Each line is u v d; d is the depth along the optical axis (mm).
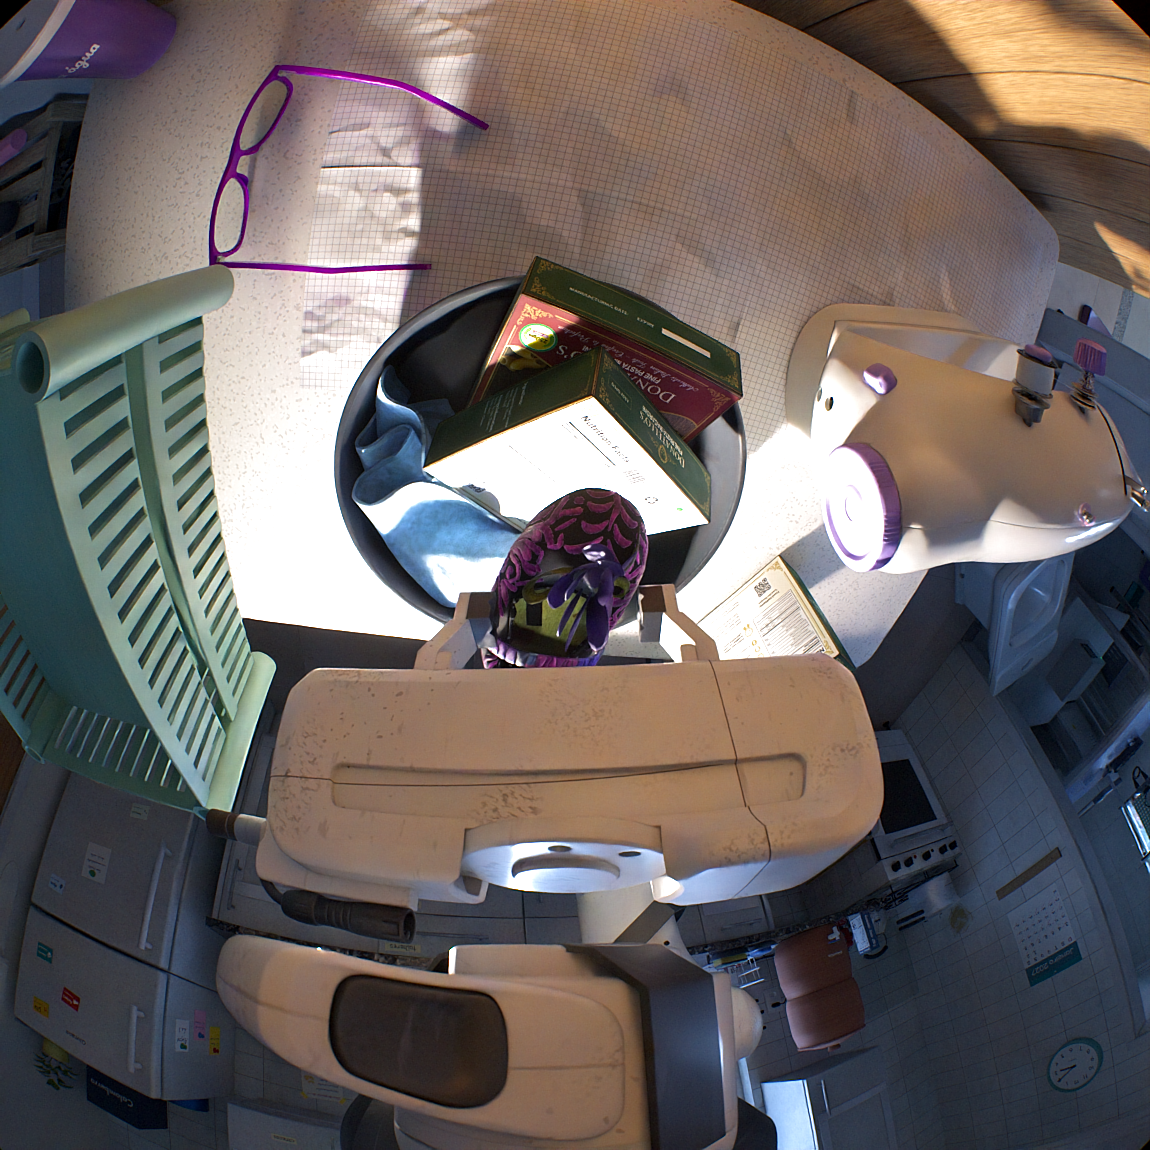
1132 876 1444
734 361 265
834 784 127
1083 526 186
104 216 183
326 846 124
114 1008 533
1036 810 1244
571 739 149
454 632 192
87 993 514
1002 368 276
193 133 170
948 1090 921
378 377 292
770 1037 1370
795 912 1874
